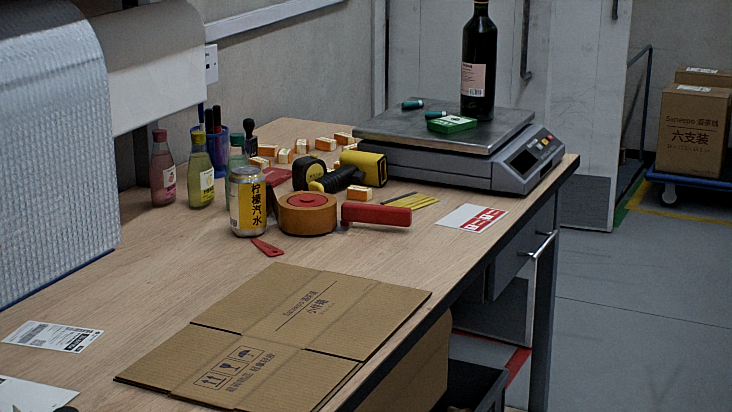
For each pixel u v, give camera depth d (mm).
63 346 1485
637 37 4910
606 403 2987
